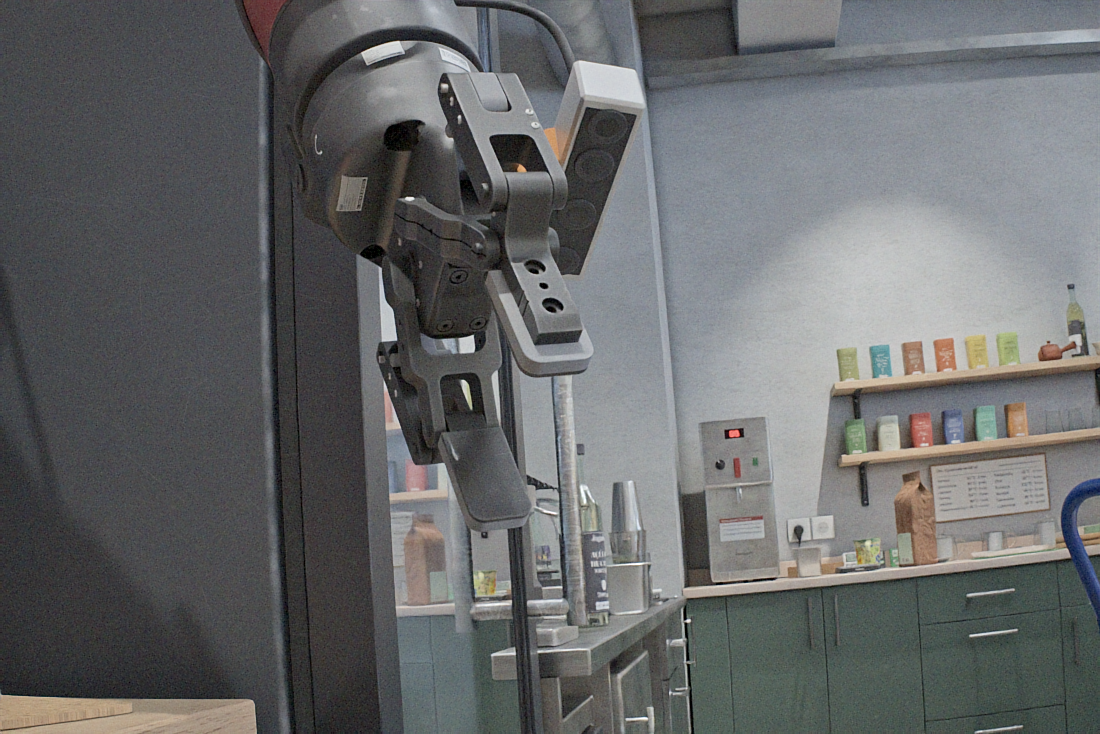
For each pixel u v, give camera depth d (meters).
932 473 4.473
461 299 0.430
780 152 4.779
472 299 0.431
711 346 4.698
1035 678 3.750
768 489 4.248
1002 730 3.703
